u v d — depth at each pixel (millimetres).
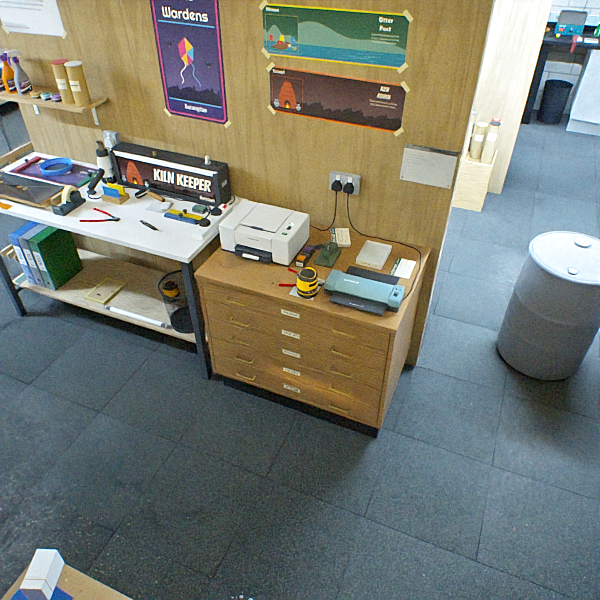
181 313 3071
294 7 2080
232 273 2344
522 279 2767
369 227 2571
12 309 3434
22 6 2591
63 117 2944
